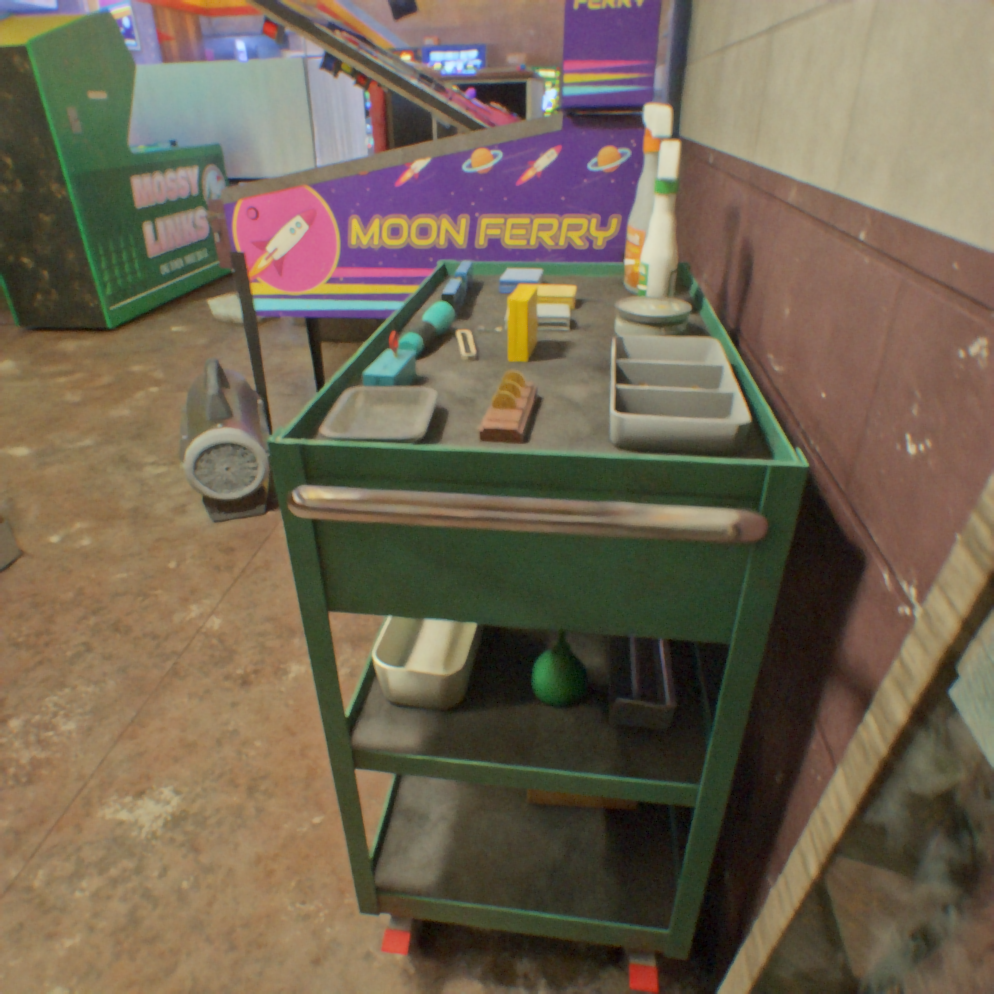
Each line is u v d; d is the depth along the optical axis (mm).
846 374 629
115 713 1487
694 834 765
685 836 1209
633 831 1021
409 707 869
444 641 969
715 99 1366
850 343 623
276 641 1678
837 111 683
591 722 841
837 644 618
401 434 605
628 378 736
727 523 471
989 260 414
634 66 1726
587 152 1914
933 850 442
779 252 866
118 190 4038
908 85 531
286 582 1886
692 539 479
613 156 1909
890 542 526
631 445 606
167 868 1179
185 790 1315
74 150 3674
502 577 631
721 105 1300
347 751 781
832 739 618
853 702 577
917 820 396
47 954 1061
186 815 1268
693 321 963
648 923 905
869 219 593
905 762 375
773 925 481
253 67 5019
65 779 1342
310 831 1235
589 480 569
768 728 811
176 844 1218
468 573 635
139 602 1823
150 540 2086
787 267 829
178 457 2582
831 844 418
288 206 2107
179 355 3666
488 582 637
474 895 943
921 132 507
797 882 454
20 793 1316
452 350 871
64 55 3564
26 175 3666
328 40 1889
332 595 673
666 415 668
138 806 1286
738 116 1144
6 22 3849
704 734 820
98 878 1166
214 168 5065
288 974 1030
